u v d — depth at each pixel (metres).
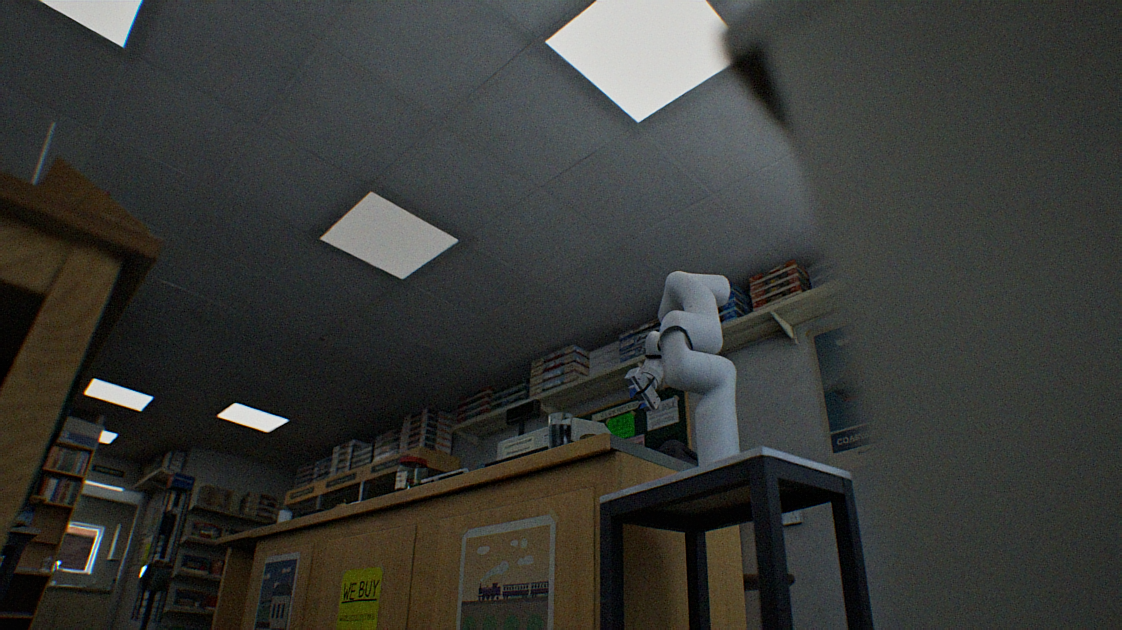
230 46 2.245
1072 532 0.105
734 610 1.705
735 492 1.317
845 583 1.141
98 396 5.553
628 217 3.187
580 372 4.224
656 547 1.541
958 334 0.135
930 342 0.139
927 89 0.162
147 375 5.064
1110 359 0.110
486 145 2.755
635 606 1.409
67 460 5.485
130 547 7.189
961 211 0.144
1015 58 0.146
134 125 2.582
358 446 5.987
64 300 0.649
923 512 0.126
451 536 1.871
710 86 2.442
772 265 3.532
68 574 9.195
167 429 6.340
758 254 3.437
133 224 0.749
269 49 2.269
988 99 0.148
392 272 3.644
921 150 0.158
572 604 1.448
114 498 9.809
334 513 2.403
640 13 2.158
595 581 1.438
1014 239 0.132
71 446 5.580
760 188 2.967
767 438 3.315
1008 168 0.138
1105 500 0.103
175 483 4.534
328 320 4.155
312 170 2.880
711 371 1.410
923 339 0.140
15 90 2.387
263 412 5.746
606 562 1.317
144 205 3.076
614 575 1.299
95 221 0.678
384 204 3.107
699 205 3.093
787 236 3.292
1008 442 0.119
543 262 3.544
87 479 7.087
